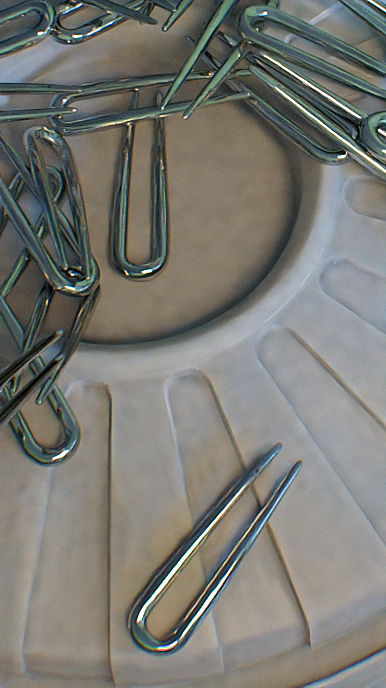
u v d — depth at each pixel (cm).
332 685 73.1
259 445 73.8
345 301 77.2
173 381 74.7
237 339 75.3
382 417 75.2
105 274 79.2
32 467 72.9
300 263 77.0
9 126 83.1
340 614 72.7
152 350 74.6
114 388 74.1
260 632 72.0
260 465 72.7
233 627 71.9
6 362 74.8
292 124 79.9
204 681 73.0
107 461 73.3
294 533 72.9
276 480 73.4
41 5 81.6
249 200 81.5
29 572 71.7
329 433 74.8
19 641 71.0
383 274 77.9
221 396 74.4
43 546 72.2
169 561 71.4
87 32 81.7
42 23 80.9
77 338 74.1
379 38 85.0
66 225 78.2
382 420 75.2
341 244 78.1
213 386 74.5
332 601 72.5
